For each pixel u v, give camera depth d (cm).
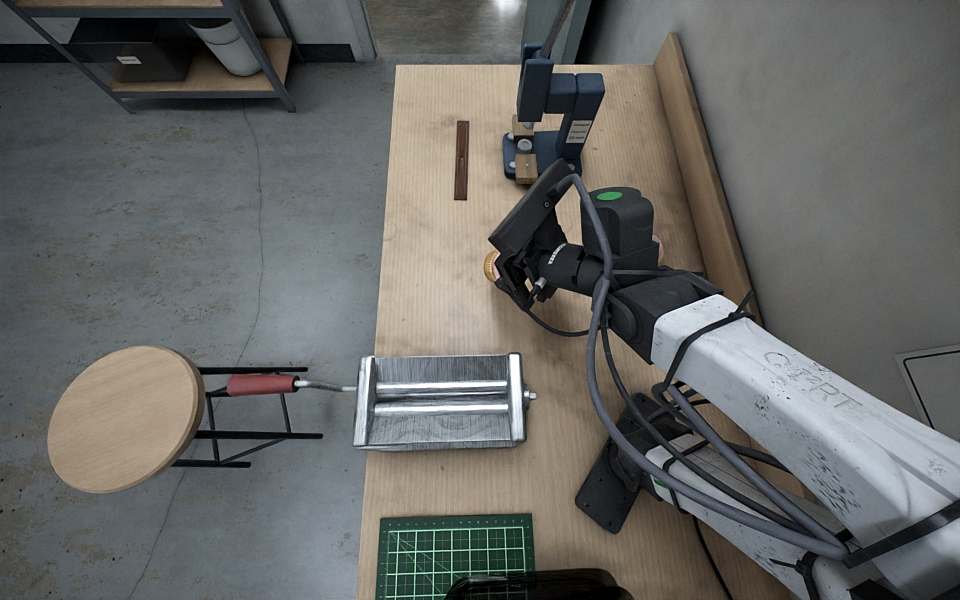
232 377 35.7
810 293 45.3
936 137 32.8
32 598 117.8
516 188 67.7
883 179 37.1
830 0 42.2
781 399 20.2
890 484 15.9
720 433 53.6
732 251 56.1
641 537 48.9
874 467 16.5
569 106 55.8
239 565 121.7
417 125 72.3
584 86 53.6
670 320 26.8
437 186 67.5
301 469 131.9
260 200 170.2
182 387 78.5
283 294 154.6
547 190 36.3
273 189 172.4
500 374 44.2
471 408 42.9
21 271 156.1
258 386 35.4
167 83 175.4
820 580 20.7
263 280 156.6
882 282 37.4
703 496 21.2
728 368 23.1
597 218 29.7
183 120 185.6
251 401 139.6
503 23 214.3
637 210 30.4
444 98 74.9
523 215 35.1
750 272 55.1
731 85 58.3
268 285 155.9
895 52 35.9
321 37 188.6
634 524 49.4
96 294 153.2
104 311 150.7
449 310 59.3
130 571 120.6
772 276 51.0
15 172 173.1
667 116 73.6
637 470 39.8
